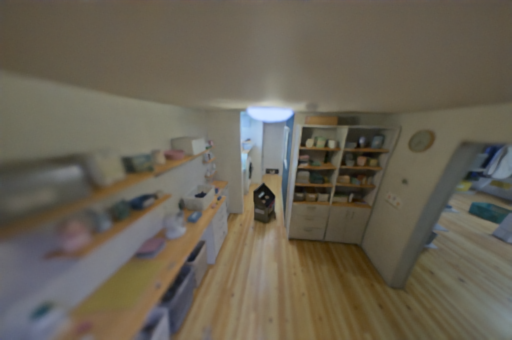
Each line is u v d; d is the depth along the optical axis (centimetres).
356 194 273.5
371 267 245.5
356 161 249.8
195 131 252.3
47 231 101.4
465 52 29.1
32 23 27.2
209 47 25.9
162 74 45.7
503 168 345.7
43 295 104.5
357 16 17.8
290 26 19.3
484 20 20.9
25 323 101.0
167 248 161.1
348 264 247.2
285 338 165.4
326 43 23.2
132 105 145.1
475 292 229.5
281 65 32.2
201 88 63.0
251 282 213.6
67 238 99.6
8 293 93.9
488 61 34.7
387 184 226.8
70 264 112.6
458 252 290.4
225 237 288.9
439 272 249.7
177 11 18.2
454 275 248.3
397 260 207.9
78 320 112.1
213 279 216.2
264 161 599.0
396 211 210.0
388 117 234.3
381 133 239.5
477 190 515.4
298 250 266.8
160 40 25.3
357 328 177.3
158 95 99.6
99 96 121.4
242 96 79.2
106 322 109.7
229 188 339.7
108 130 126.7
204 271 222.4
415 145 187.2
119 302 118.6
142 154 138.1
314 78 41.2
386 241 225.4
